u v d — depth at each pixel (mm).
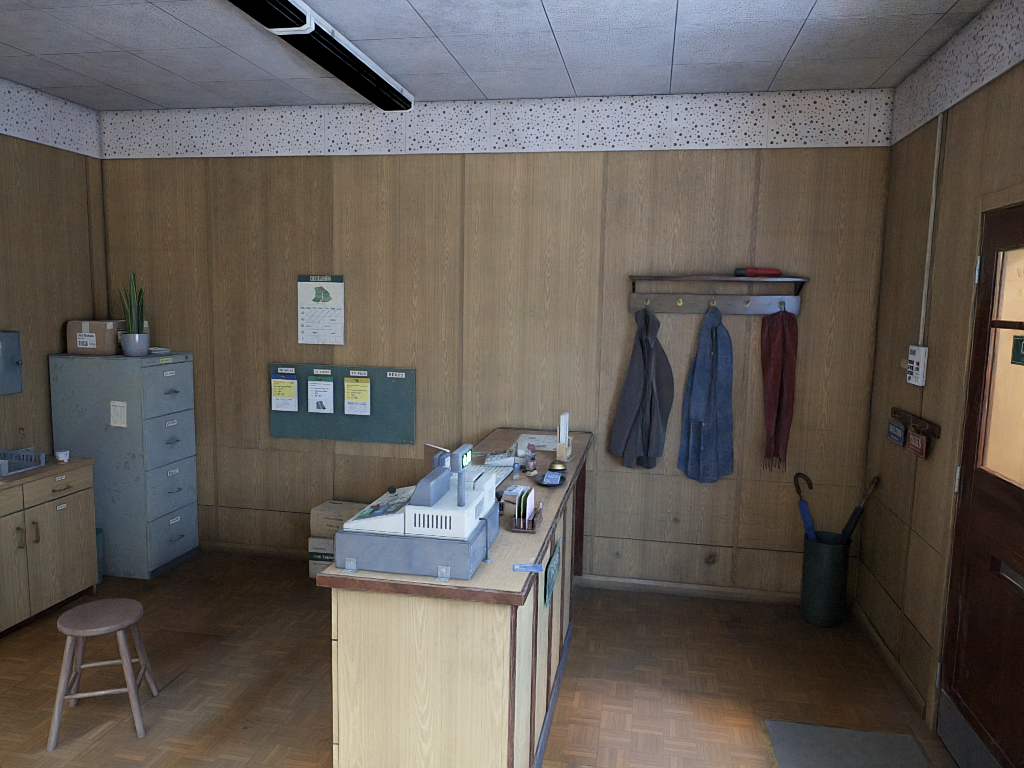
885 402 3719
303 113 4352
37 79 3922
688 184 4006
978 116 2778
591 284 4167
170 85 3987
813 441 4041
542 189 4156
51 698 3058
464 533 1986
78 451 4320
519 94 4022
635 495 4261
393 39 3197
